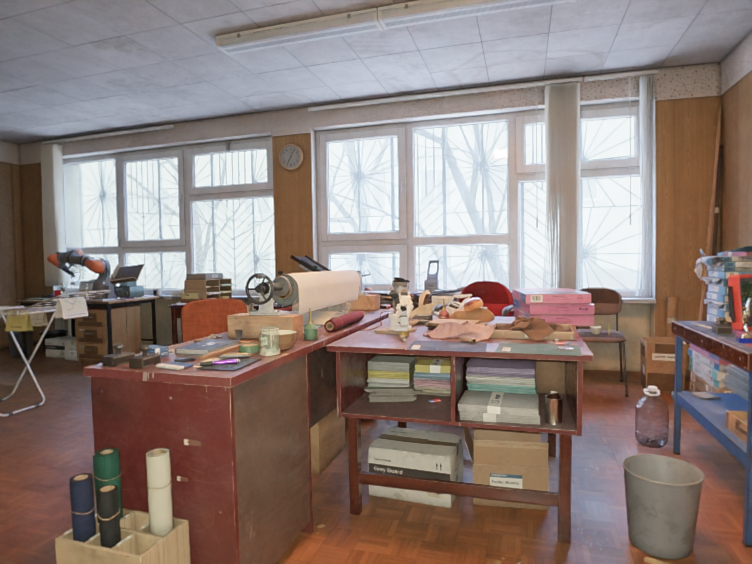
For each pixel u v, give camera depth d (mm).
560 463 1854
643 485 1757
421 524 2028
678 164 4331
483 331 2147
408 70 4354
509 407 1883
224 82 4559
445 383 2283
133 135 6022
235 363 1586
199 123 5736
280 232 5507
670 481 1917
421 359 2440
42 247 6566
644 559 1744
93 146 6215
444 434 2427
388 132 5194
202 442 1460
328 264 5470
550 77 4556
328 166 5439
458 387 2019
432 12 3163
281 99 5078
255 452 1560
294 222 5451
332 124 5255
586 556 1776
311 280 2443
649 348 3895
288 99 5083
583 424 3209
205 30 3514
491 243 4963
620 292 4631
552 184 4536
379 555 1816
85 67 4106
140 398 1521
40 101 4917
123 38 3595
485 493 1956
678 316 4389
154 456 1398
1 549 1852
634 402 3665
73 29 3427
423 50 3935
